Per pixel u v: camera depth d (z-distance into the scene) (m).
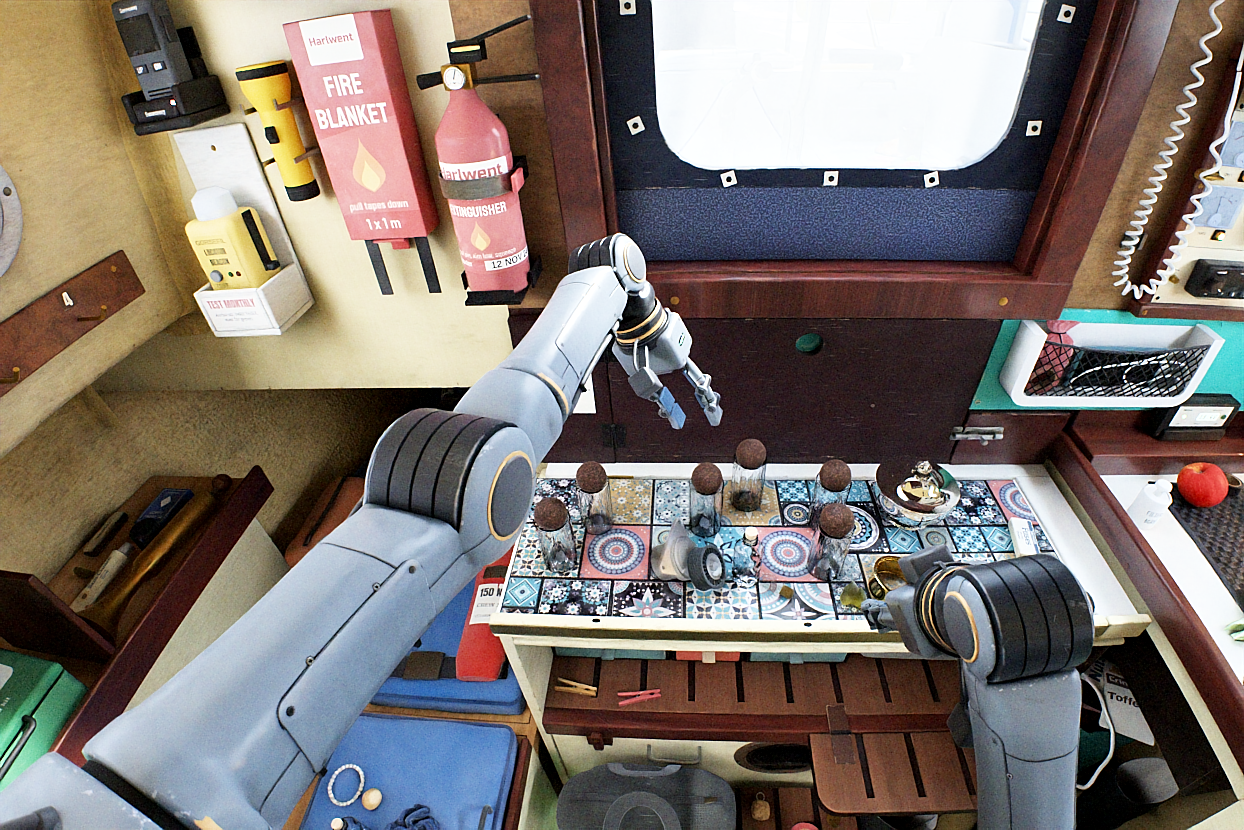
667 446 0.926
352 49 0.550
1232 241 0.637
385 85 0.572
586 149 0.636
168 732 0.186
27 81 0.488
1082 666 0.787
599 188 0.665
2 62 0.454
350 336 0.843
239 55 0.594
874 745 0.847
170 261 0.751
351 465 1.549
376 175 0.636
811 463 0.936
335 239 0.741
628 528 0.850
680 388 0.850
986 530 0.809
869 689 0.920
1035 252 0.693
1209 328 0.716
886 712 0.887
